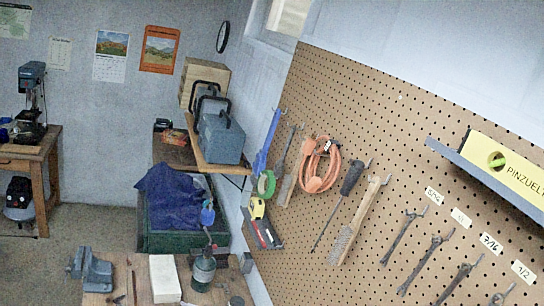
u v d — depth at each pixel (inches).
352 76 32.64
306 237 37.99
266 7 71.24
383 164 27.47
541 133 15.29
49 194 100.47
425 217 22.55
